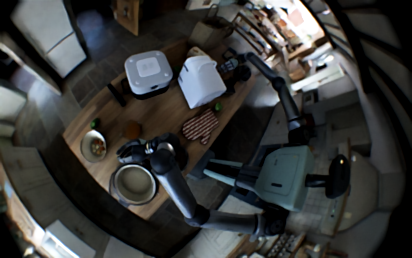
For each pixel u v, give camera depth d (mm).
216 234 1208
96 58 1393
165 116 828
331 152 1017
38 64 456
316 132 1634
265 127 2522
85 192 1032
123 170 580
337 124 1051
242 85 1180
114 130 676
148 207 658
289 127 547
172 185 317
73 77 1183
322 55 2670
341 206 371
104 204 1121
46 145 821
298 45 4913
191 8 2416
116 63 1542
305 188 344
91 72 1344
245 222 343
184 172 806
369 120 553
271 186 442
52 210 387
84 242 450
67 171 962
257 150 2076
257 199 1222
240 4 3937
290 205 303
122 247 843
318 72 2528
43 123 828
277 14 4874
